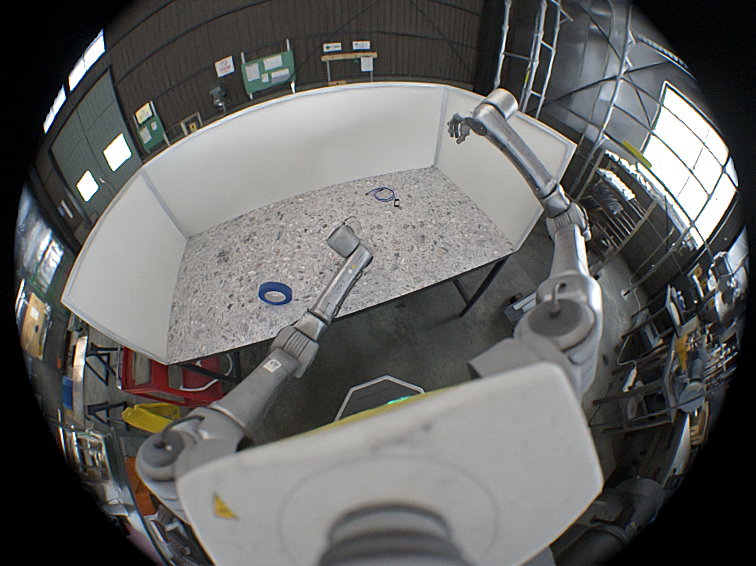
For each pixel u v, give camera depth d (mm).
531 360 137
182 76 1388
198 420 155
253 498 56
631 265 1854
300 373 418
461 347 1422
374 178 1210
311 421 1123
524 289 1688
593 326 134
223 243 926
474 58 2935
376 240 912
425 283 787
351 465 77
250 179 922
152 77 951
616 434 687
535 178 366
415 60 2882
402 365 1362
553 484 53
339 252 592
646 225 1408
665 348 490
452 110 921
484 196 990
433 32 2339
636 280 1691
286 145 872
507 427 84
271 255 870
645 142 913
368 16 1874
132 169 1956
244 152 795
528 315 206
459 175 1120
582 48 897
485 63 2861
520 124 597
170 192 705
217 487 54
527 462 68
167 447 82
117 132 1132
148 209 593
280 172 974
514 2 1156
